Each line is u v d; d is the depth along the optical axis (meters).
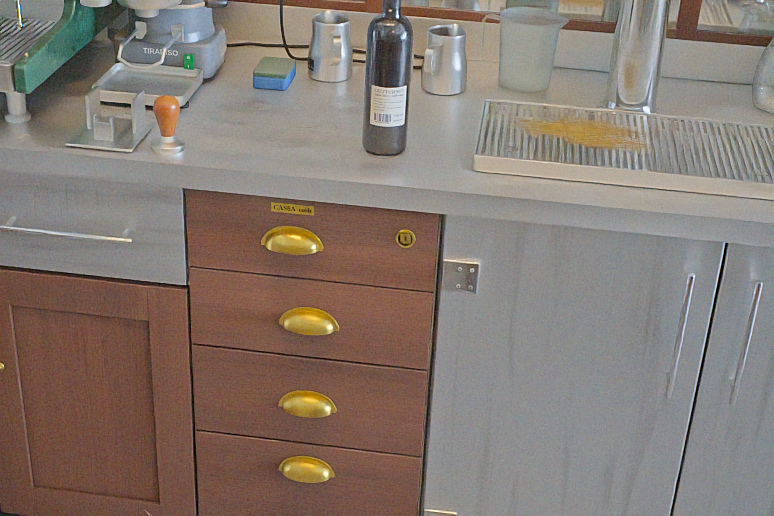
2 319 2.120
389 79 1.898
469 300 1.972
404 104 1.932
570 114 2.094
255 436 2.172
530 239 1.905
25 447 2.252
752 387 1.977
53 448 2.254
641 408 2.026
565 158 1.975
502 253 1.924
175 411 2.163
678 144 1.996
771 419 2.001
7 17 2.138
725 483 2.075
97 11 2.224
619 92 2.131
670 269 1.896
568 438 2.075
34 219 2.013
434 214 1.907
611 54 2.137
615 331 1.963
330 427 2.133
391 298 1.991
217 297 2.036
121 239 1.959
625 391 2.014
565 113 2.121
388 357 2.046
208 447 2.192
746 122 2.093
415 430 2.111
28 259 2.052
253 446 2.176
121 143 1.944
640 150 1.966
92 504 2.297
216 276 2.017
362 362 2.067
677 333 1.902
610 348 1.979
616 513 2.137
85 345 2.131
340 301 2.007
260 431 2.158
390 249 1.948
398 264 1.959
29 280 2.073
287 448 2.168
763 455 2.037
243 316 2.047
